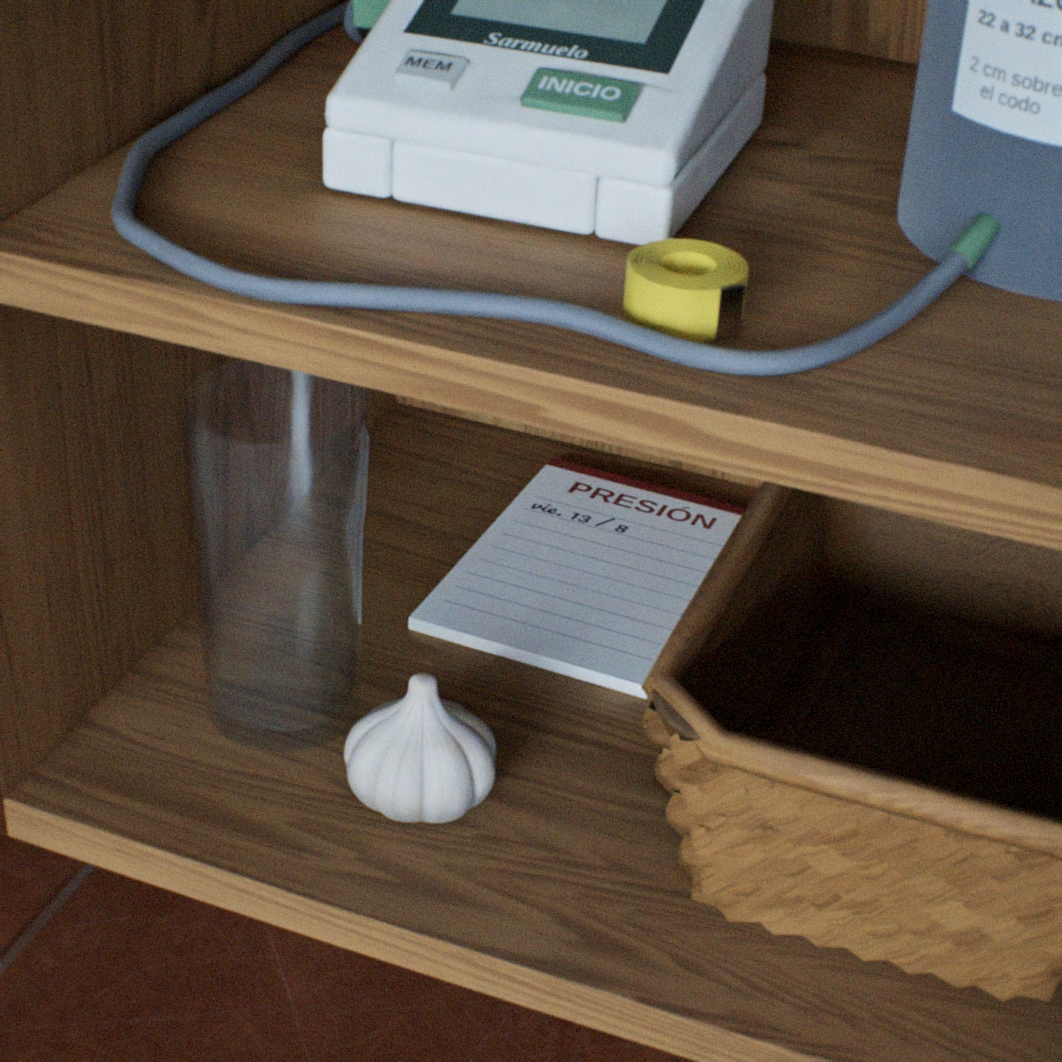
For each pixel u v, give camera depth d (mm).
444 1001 842
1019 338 574
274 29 751
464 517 876
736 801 621
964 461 510
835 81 760
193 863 678
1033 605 790
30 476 666
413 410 957
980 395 542
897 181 674
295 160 664
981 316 585
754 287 594
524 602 810
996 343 570
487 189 618
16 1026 816
